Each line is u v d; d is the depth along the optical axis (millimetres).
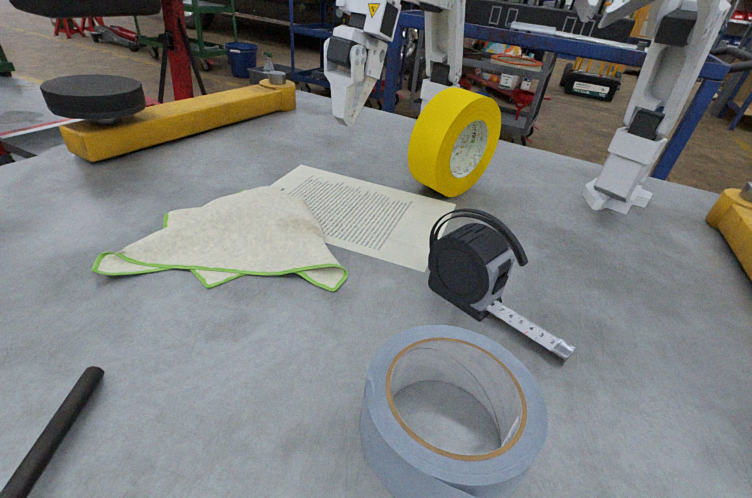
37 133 1794
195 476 227
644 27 7013
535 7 1183
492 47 3966
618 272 442
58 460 226
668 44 403
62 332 299
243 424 255
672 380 322
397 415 221
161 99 2254
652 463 262
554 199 581
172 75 2099
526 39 1035
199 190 494
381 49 447
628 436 277
